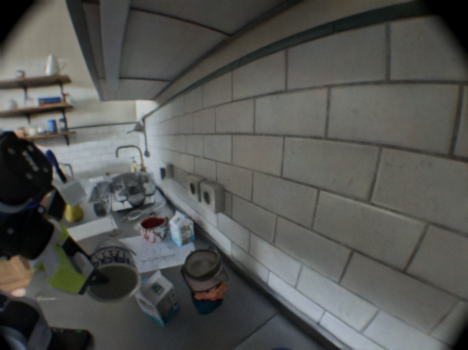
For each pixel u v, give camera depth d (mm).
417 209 138
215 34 279
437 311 116
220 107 401
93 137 1447
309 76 211
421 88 112
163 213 804
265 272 384
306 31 190
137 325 286
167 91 716
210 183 469
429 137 117
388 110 145
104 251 227
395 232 161
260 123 310
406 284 150
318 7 167
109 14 154
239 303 361
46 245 141
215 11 211
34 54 867
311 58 200
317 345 250
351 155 193
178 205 827
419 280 138
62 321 248
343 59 167
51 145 1204
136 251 524
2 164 80
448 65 85
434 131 112
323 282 257
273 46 240
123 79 482
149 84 594
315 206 253
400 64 120
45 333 164
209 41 313
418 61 105
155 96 813
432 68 97
